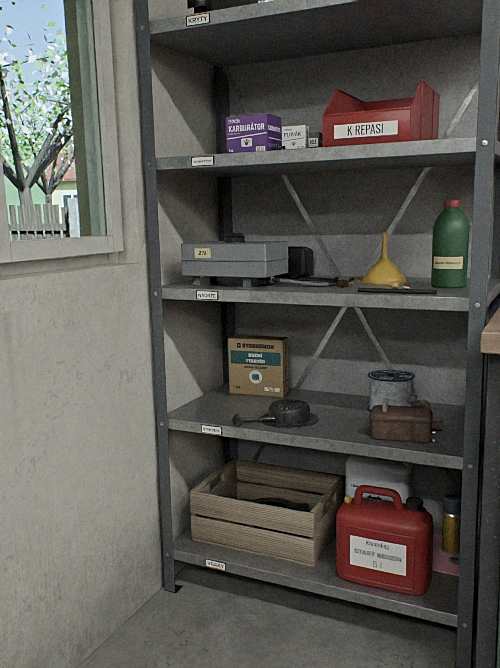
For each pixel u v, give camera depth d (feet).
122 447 5.977
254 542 6.409
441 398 6.643
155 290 6.095
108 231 5.814
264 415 6.304
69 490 5.358
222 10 5.366
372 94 6.414
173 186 6.480
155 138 6.154
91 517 5.636
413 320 6.625
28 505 4.950
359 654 5.668
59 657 5.382
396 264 6.600
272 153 5.396
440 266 5.554
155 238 5.997
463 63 6.028
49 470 5.131
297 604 6.397
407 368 6.737
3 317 4.616
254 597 6.527
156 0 6.044
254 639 5.890
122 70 5.764
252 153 5.470
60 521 5.284
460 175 6.202
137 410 6.154
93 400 5.562
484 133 4.686
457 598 5.650
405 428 5.507
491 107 4.639
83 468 5.499
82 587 5.588
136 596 6.334
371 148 5.051
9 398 4.712
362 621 6.117
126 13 5.660
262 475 7.354
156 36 5.750
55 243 5.160
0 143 4.613
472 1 4.997
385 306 5.217
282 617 6.198
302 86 6.692
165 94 6.261
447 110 6.153
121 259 6.117
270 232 7.116
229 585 6.745
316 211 6.856
